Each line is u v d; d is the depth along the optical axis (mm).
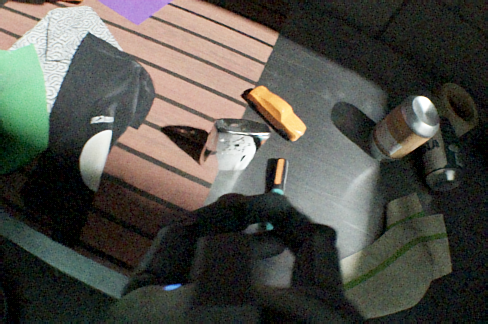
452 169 498
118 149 433
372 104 589
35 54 443
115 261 378
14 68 425
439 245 510
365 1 615
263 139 391
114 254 381
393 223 488
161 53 510
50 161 392
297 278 137
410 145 479
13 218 359
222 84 517
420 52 666
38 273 1041
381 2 604
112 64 466
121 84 444
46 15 464
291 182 484
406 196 529
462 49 614
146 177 430
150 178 431
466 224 548
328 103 560
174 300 96
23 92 403
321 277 131
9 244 1044
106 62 464
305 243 159
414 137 461
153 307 95
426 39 633
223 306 67
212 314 67
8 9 467
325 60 600
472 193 582
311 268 138
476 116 602
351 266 456
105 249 380
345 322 92
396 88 626
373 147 532
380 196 517
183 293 100
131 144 441
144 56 500
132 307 96
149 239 401
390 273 451
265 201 188
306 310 93
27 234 358
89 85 450
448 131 528
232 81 524
